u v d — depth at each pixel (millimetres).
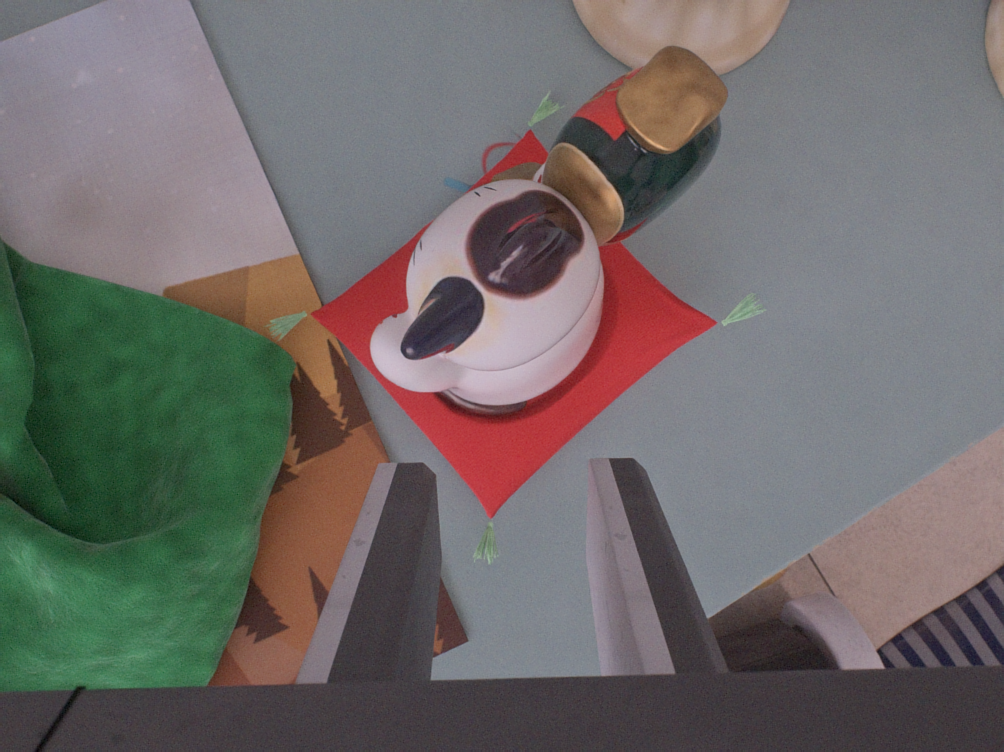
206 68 263
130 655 226
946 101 277
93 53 261
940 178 276
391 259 258
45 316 249
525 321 165
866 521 1048
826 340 270
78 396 252
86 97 260
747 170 272
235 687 57
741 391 268
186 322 254
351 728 54
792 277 271
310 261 263
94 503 247
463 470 252
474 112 268
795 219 272
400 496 109
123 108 261
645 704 55
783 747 52
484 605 260
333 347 260
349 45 267
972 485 1058
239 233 260
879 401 270
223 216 260
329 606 84
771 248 271
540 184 174
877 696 56
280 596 255
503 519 262
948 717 54
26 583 216
